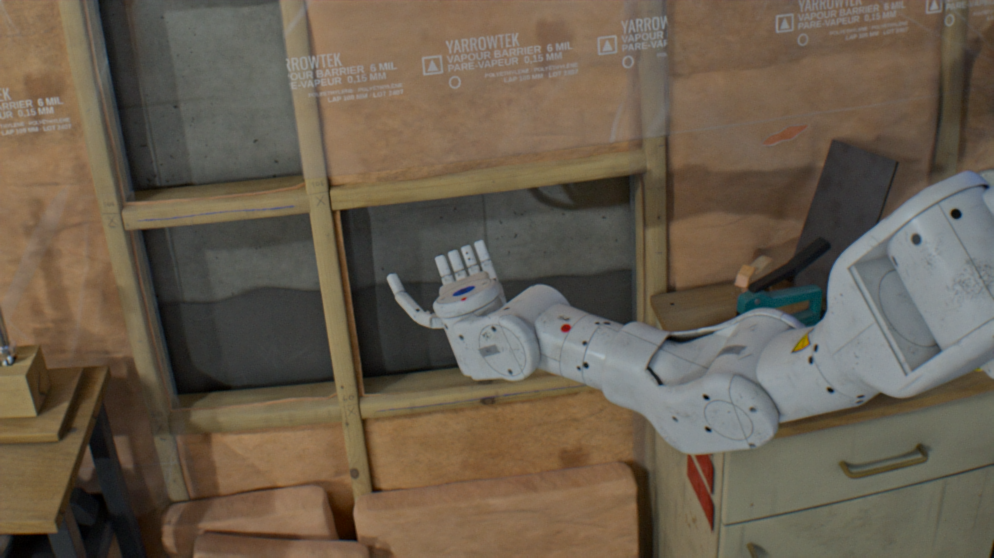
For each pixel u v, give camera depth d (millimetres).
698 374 998
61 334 1875
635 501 1931
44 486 1515
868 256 830
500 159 1828
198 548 1814
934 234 771
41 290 1844
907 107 1842
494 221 1975
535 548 1928
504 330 1116
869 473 1463
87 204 1818
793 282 1824
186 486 1985
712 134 1819
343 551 1843
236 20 1850
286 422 1934
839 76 1819
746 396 906
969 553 1581
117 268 1834
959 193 779
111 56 1855
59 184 1803
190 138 1902
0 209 1796
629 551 1939
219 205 1809
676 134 1828
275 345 2018
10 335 1866
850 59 1826
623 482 1924
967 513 1553
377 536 1916
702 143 1823
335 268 1852
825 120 1844
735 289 1852
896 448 1500
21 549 1768
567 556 1933
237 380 2037
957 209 771
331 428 1971
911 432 1494
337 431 1980
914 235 785
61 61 1757
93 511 1799
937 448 1507
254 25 1853
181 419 1925
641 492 2038
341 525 2036
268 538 1905
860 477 1463
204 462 1957
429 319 1327
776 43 1786
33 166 1790
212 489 1975
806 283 1803
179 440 1952
